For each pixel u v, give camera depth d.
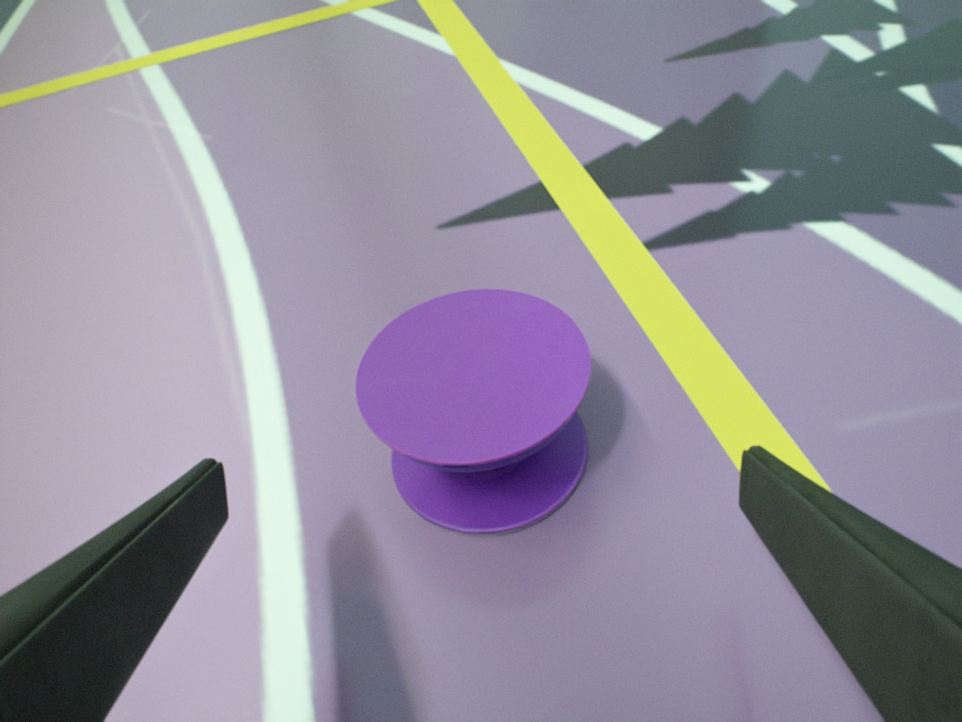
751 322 0.224
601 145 0.299
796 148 0.281
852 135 0.282
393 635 0.173
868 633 0.102
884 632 0.097
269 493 0.205
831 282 0.231
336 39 0.403
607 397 0.212
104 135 0.363
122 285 0.278
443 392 0.177
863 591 0.103
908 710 0.092
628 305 0.235
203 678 0.171
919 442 0.189
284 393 0.229
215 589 0.187
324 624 0.177
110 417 0.232
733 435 0.197
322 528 0.195
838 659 0.156
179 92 0.384
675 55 0.342
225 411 0.228
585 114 0.317
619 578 0.175
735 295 0.233
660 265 0.246
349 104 0.350
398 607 0.177
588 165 0.291
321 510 0.199
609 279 0.245
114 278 0.282
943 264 0.230
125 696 0.171
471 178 0.295
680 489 0.189
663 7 0.377
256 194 0.308
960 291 0.221
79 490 0.214
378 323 0.245
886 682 0.097
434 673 0.166
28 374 0.251
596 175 0.285
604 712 0.155
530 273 0.252
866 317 0.219
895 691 0.095
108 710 0.102
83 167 0.344
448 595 0.178
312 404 0.225
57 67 0.431
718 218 0.259
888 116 0.287
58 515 0.209
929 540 0.171
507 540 0.186
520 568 0.180
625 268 0.247
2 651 0.083
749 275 0.238
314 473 0.207
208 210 0.305
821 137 0.284
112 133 0.363
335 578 0.185
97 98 0.394
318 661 0.171
